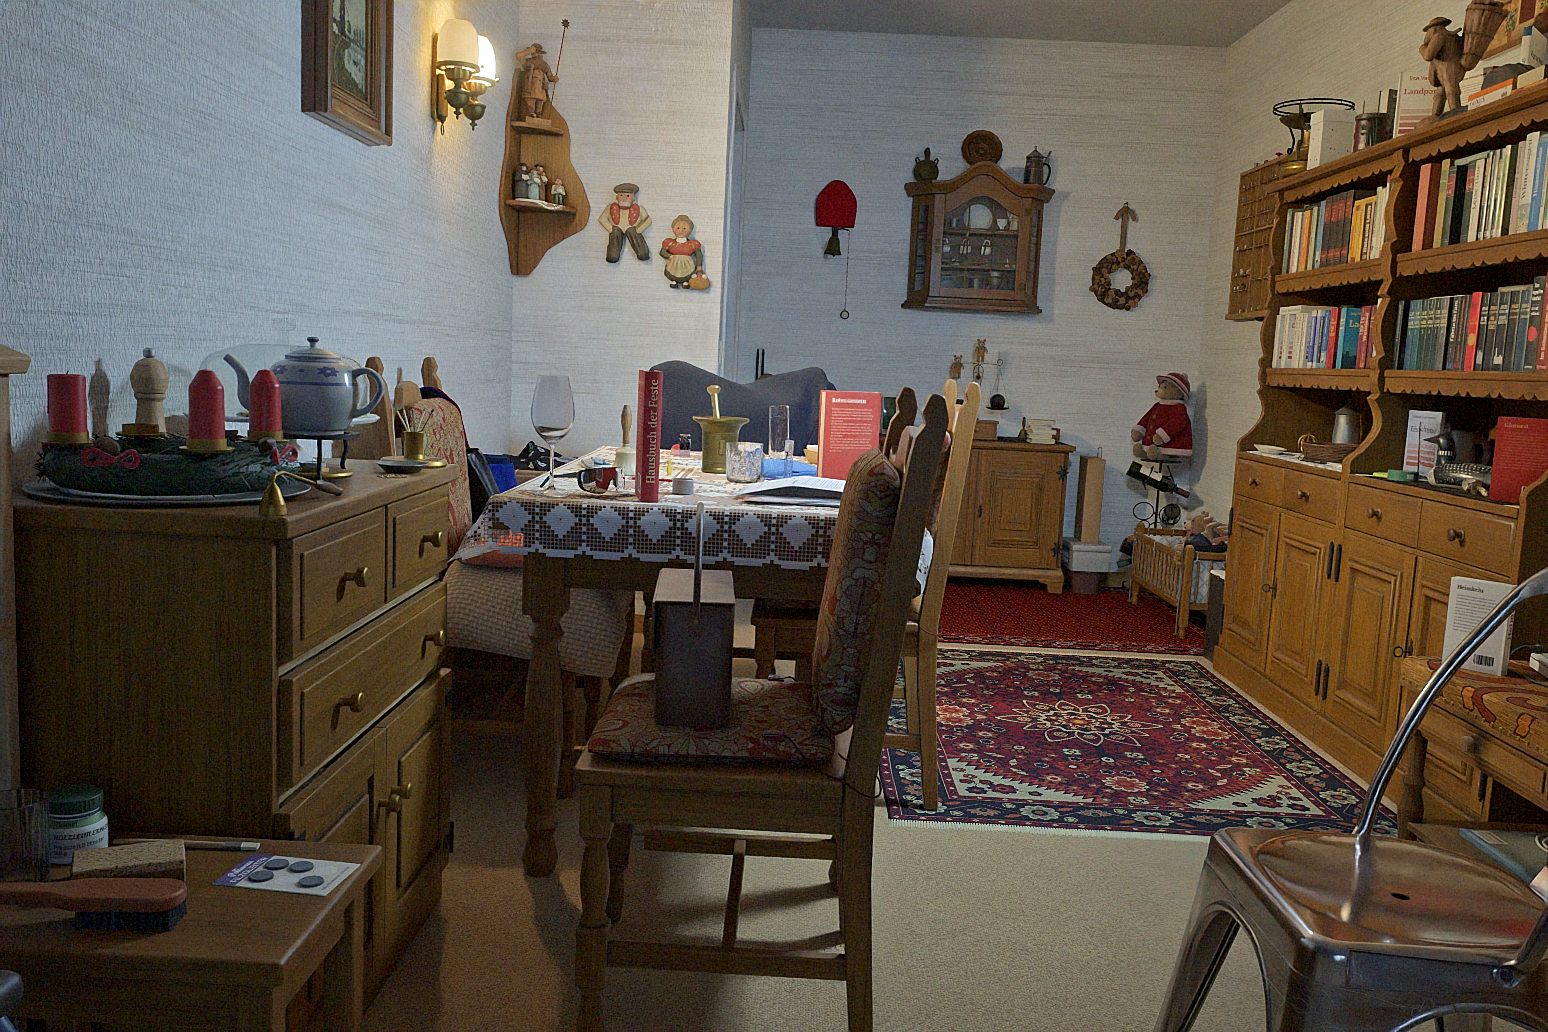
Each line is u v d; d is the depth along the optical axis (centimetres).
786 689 211.3
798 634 290.4
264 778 155.6
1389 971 133.4
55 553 152.7
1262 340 436.4
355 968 147.0
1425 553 309.0
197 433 156.6
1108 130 595.8
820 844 226.4
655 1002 202.3
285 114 248.7
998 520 584.1
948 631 494.2
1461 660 167.0
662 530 229.0
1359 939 135.2
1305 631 376.2
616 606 283.6
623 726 187.1
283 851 146.4
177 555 152.3
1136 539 564.1
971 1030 198.3
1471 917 144.9
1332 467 376.3
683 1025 195.8
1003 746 346.9
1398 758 168.4
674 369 386.3
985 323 608.2
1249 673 417.0
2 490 144.2
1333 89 467.8
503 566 286.2
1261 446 434.8
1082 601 572.8
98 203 184.3
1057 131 596.4
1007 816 292.7
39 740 155.6
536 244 450.2
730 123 461.3
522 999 201.3
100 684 154.6
